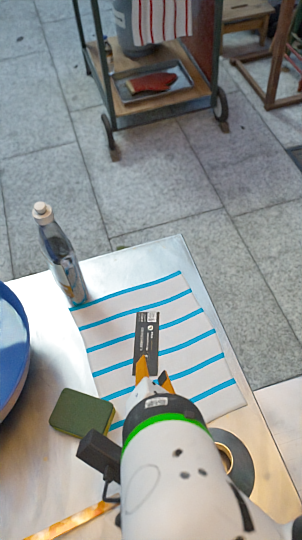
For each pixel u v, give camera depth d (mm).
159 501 342
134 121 2568
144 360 674
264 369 1647
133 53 2587
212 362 788
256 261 1935
